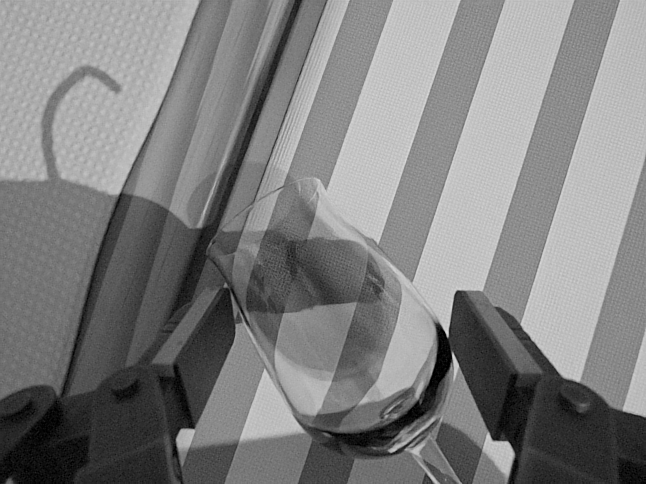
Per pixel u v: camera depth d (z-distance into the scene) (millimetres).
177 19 156
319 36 157
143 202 155
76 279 150
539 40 153
